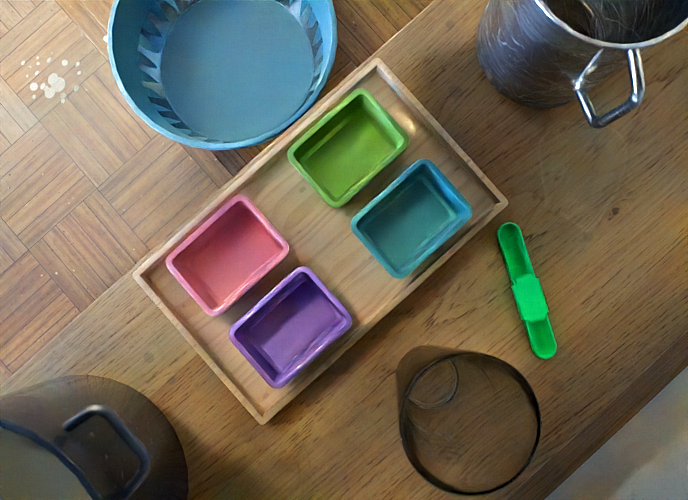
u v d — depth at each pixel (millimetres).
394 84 442
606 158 457
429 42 460
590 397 449
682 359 551
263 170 450
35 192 626
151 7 577
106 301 452
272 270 448
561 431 448
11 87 631
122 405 404
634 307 452
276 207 450
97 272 623
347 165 447
